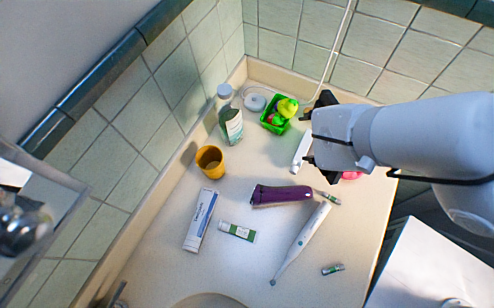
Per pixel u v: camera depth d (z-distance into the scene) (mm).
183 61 482
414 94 576
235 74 713
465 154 180
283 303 527
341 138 331
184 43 462
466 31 414
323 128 369
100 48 319
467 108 180
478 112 176
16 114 257
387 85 593
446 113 191
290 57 668
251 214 616
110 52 329
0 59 224
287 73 708
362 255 567
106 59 325
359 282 541
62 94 297
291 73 703
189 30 459
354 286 538
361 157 295
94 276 477
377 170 661
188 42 475
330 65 626
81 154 349
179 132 580
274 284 540
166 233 599
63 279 411
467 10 384
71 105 301
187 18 439
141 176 510
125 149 432
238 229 586
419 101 232
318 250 575
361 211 613
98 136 367
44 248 201
